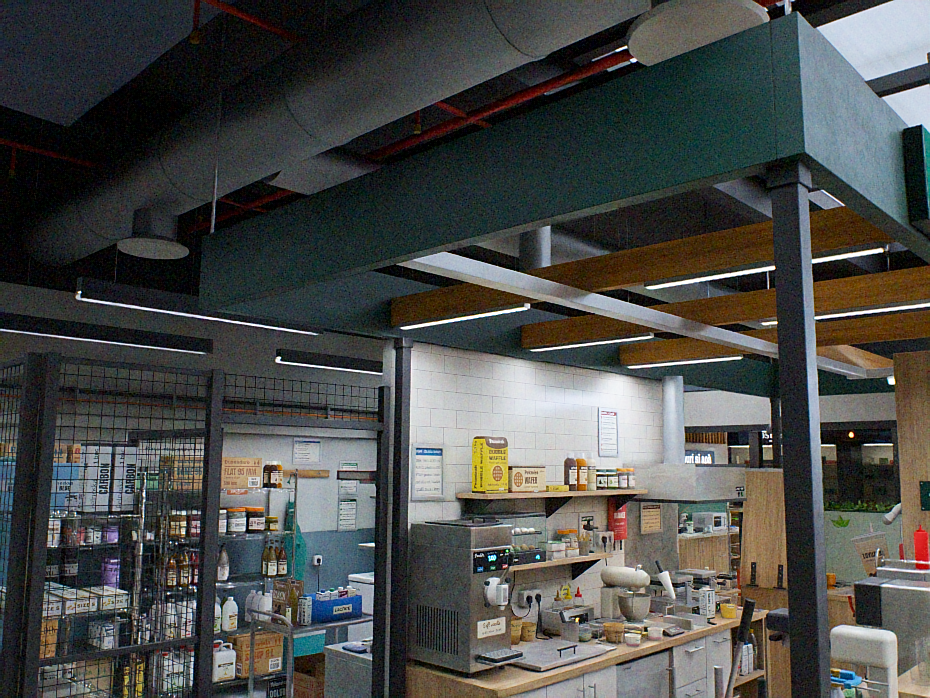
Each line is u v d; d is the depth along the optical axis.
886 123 2.123
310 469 7.710
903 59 5.126
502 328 4.771
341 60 3.284
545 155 2.154
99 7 3.525
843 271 10.064
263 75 3.705
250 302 3.548
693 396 11.329
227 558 6.725
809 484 1.613
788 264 1.691
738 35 1.792
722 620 5.231
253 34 4.702
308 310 3.770
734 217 8.069
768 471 6.851
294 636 6.959
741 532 6.880
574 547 4.990
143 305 4.247
